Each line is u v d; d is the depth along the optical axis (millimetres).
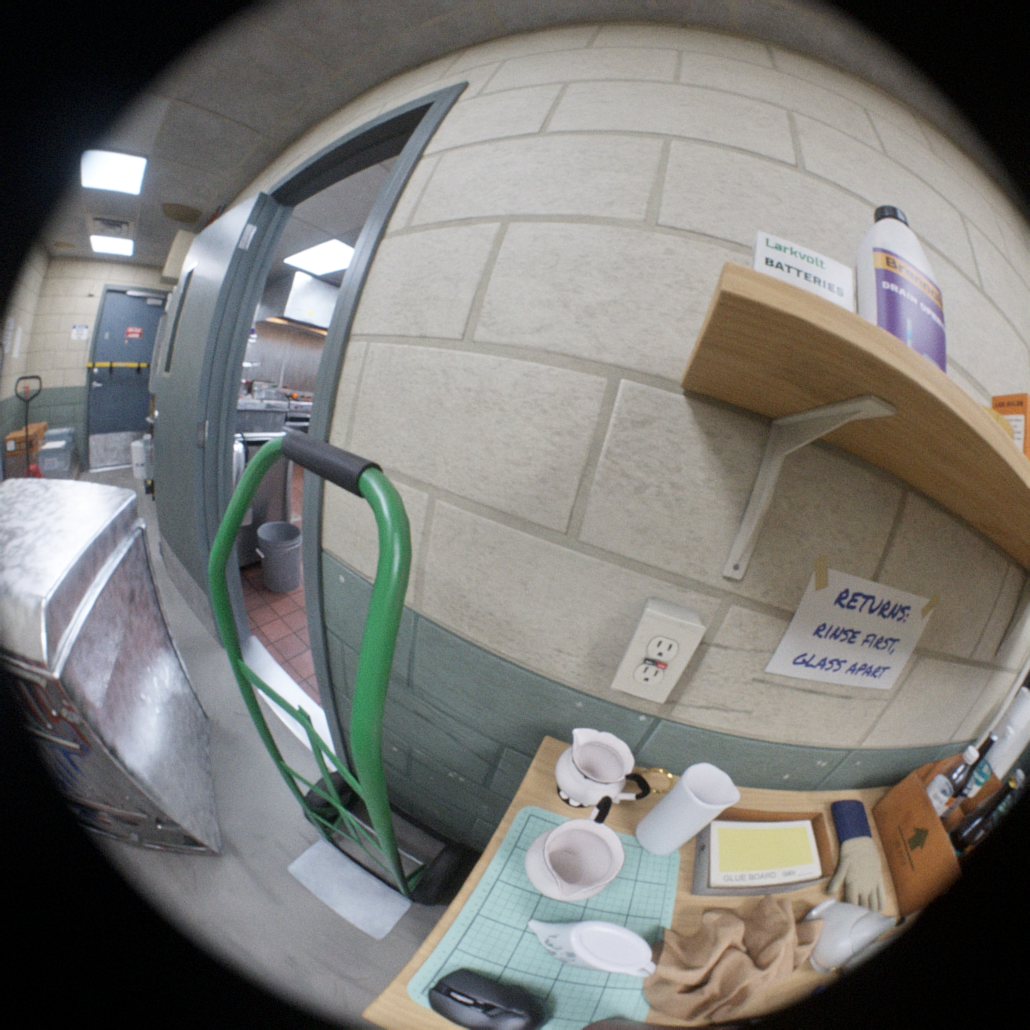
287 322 3327
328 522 525
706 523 321
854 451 236
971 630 158
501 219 352
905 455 157
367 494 224
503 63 286
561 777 285
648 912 130
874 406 118
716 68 167
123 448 1610
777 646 302
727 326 135
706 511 320
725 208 255
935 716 175
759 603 309
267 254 739
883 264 112
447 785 543
